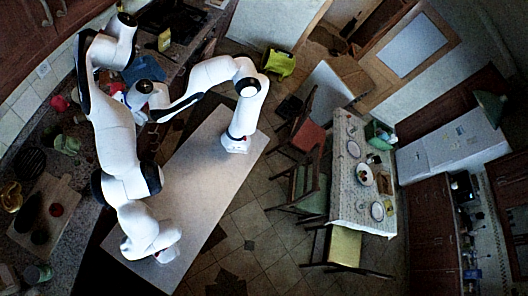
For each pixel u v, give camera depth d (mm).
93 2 564
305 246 2098
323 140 2207
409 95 3168
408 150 3240
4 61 331
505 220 1640
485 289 1672
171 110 796
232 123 1233
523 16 850
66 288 590
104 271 1101
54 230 651
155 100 787
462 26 1917
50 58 735
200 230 1112
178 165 1218
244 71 805
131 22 495
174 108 794
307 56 3706
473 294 1698
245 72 803
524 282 1315
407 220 2910
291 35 2811
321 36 4410
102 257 1017
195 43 1472
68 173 785
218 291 1581
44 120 808
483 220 2074
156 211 1055
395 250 2607
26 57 397
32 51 410
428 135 2922
